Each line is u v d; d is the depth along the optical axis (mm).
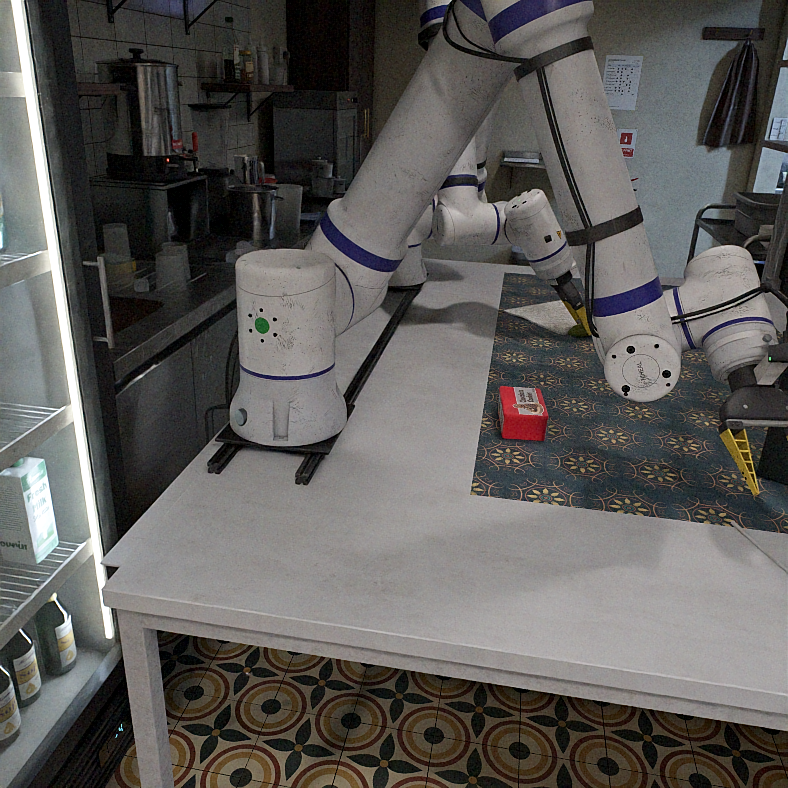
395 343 1725
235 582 889
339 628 828
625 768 1644
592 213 938
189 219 2426
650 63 4256
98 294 1257
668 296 1105
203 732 1690
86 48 2190
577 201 927
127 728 1547
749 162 4360
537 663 798
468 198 1706
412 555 954
